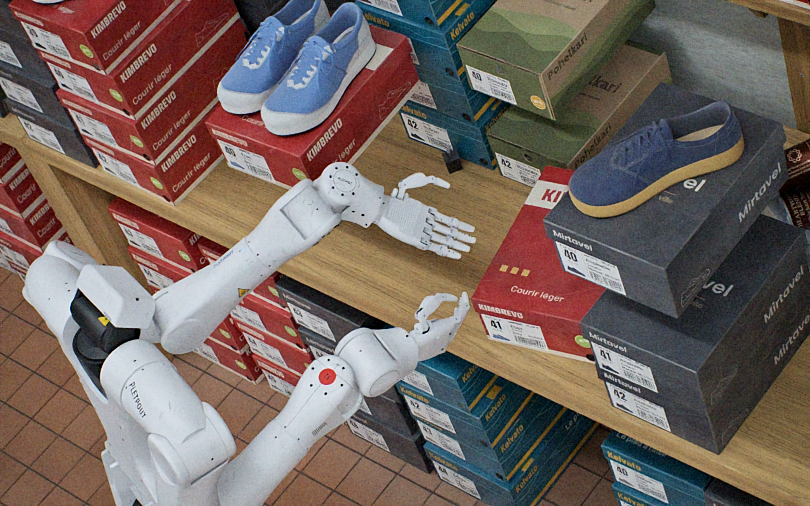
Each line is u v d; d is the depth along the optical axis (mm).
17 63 4053
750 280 3166
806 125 3686
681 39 3823
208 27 3920
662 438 3327
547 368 3489
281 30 3563
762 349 3245
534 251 3511
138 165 3989
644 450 3662
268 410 4673
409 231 3392
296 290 4140
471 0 3620
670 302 2965
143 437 3088
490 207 3791
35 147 4304
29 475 4745
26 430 4846
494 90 3609
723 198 2962
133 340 2963
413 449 4345
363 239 3828
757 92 3790
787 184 3493
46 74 4002
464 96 3710
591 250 2995
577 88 3572
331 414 3147
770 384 3326
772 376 3321
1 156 4654
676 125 3002
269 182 4010
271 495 4500
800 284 3272
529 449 4180
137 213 4437
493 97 3632
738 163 2995
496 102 3791
